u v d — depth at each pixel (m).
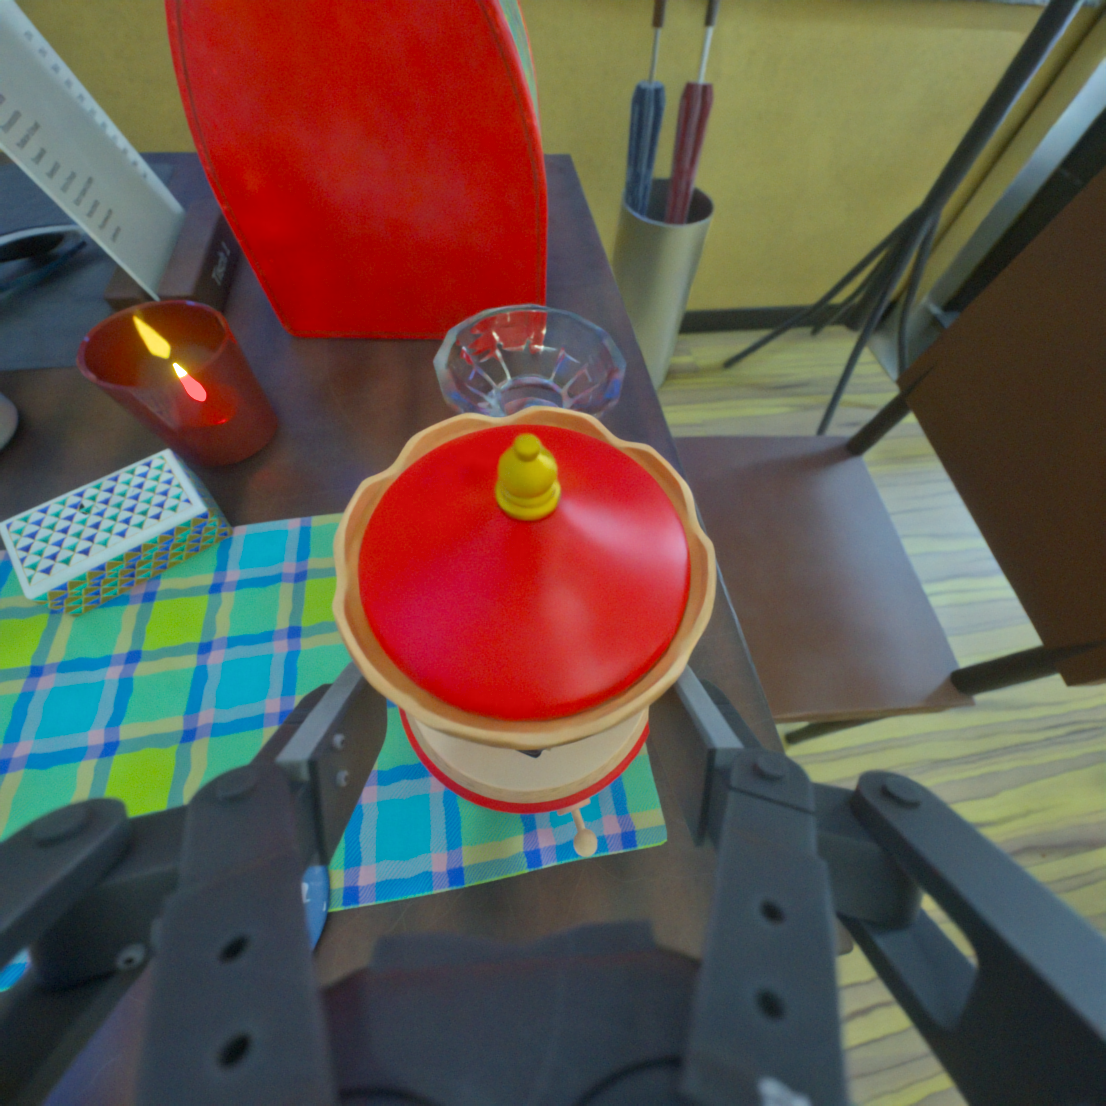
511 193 0.275
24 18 0.274
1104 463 0.427
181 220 0.363
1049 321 0.473
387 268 0.308
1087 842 0.903
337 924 0.187
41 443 0.287
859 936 0.074
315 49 0.219
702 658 0.251
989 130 0.891
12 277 0.356
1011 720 1.007
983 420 0.532
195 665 0.230
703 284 1.419
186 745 0.213
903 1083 0.722
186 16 0.207
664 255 1.054
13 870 0.056
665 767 0.109
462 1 0.209
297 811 0.074
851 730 0.973
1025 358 0.492
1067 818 0.921
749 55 0.982
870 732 0.974
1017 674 0.493
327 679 0.231
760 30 0.951
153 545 0.235
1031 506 0.483
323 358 0.339
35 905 0.053
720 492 0.666
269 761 0.082
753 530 0.639
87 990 0.061
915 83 1.073
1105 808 0.935
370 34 0.216
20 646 0.229
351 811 0.094
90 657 0.229
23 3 0.770
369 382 0.331
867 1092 0.715
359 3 0.208
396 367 0.340
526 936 0.190
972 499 0.543
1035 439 0.481
